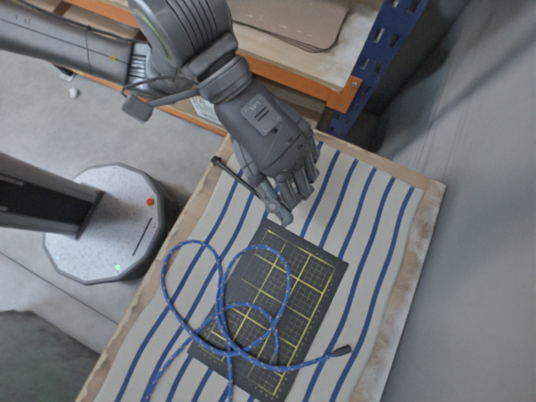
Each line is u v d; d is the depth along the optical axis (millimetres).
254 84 280
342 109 726
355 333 414
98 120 1550
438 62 878
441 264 401
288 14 709
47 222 928
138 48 466
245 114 269
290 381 395
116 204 1139
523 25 462
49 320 1246
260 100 275
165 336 416
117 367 403
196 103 1167
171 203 1267
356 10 727
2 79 1645
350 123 775
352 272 440
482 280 311
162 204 1147
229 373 393
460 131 526
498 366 246
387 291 430
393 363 404
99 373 402
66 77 1634
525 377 218
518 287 263
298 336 412
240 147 286
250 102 271
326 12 710
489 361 257
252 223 465
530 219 284
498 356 250
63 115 1563
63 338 1181
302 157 297
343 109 724
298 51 688
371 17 719
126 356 408
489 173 385
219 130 1320
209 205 474
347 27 710
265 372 398
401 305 425
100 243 1093
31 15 395
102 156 1484
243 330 415
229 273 442
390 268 440
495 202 347
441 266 399
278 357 404
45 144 1510
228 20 241
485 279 308
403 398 348
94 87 1616
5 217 775
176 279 439
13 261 1326
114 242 1093
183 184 1432
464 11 837
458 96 607
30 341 1059
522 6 492
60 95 1603
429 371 327
